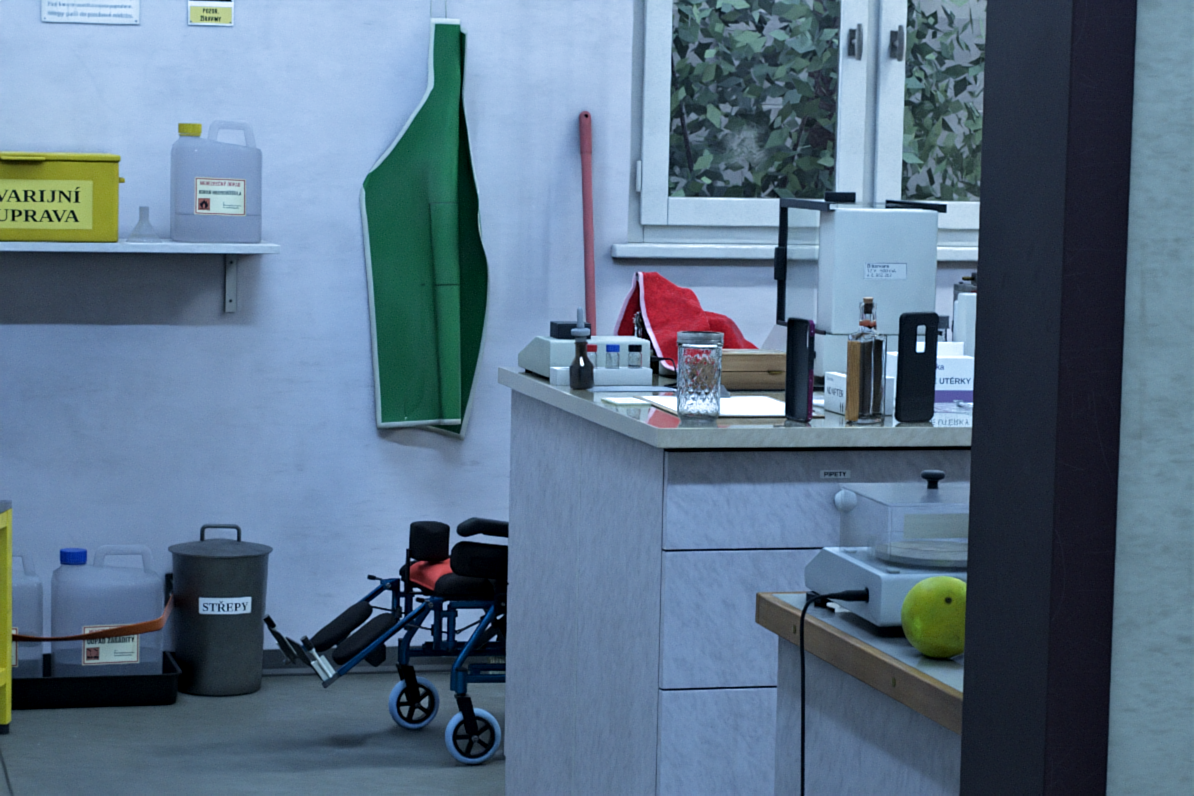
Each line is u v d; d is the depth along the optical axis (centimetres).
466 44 654.4
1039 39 193.2
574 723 491.3
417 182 658.2
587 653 483.0
